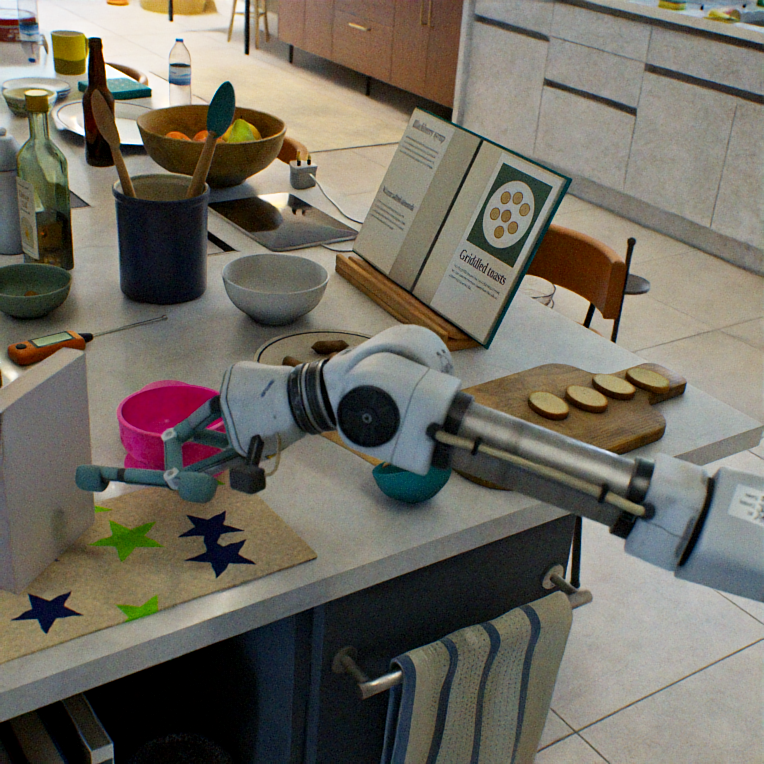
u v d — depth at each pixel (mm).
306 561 1088
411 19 6195
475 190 1583
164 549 1087
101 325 1533
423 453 802
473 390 1397
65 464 1043
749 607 2579
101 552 1077
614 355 1560
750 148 4368
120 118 2459
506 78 5442
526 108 5369
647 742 2179
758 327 4036
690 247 4755
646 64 4720
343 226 1934
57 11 8514
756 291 4351
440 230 1639
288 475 1226
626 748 2161
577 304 4115
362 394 800
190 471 959
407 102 6733
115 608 1005
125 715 1411
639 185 4877
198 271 1615
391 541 1129
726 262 4619
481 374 1479
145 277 1586
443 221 1635
